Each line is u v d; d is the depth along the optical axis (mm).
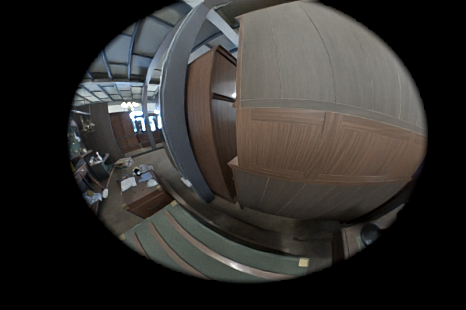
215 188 799
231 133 643
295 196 347
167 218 165
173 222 156
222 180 634
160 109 366
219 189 760
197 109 474
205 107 438
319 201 287
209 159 591
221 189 735
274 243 241
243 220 563
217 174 628
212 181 742
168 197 466
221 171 580
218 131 506
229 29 388
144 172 526
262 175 387
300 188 320
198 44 680
